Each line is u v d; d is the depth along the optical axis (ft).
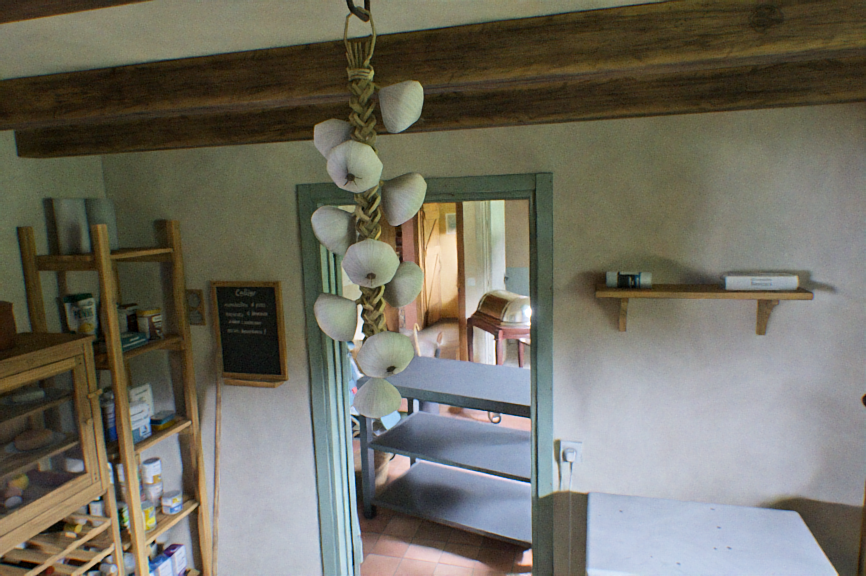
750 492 6.902
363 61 1.696
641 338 6.959
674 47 3.325
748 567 5.473
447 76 3.698
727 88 5.116
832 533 6.727
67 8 2.152
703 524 6.211
